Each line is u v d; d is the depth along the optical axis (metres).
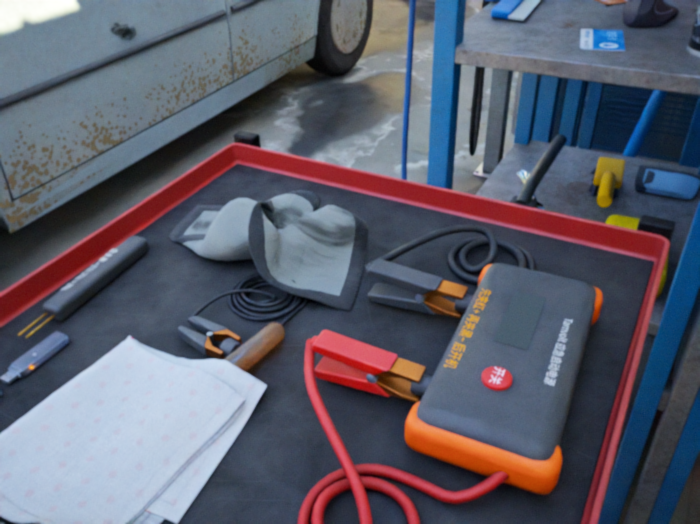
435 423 0.416
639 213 1.210
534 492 0.403
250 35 2.613
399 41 3.884
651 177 1.294
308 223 0.603
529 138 1.451
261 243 0.570
